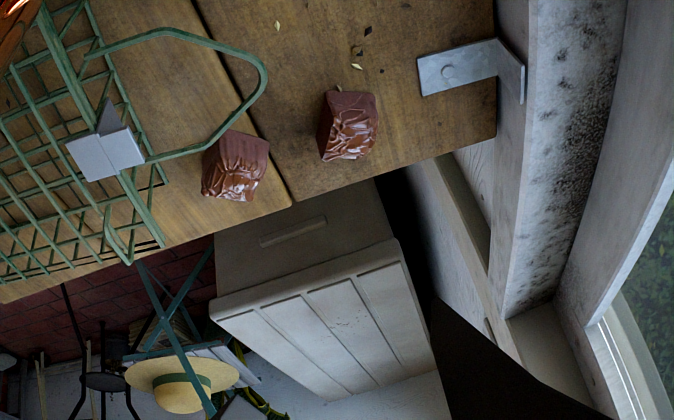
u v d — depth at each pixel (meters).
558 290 0.387
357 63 0.205
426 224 1.101
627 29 0.170
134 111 0.194
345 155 0.220
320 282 0.905
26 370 1.958
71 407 1.886
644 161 0.196
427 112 0.237
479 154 0.436
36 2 0.066
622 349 0.365
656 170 0.187
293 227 0.996
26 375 1.941
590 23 0.171
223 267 1.009
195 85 0.194
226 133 0.215
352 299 0.968
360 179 0.266
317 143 0.229
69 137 0.145
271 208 0.269
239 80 0.198
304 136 0.232
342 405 1.655
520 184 0.258
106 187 0.226
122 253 0.179
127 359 1.173
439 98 0.231
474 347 0.054
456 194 0.525
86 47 0.162
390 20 0.190
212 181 0.212
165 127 0.207
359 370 1.339
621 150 0.217
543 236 0.308
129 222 0.251
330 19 0.184
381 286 0.951
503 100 0.239
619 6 0.164
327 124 0.210
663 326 1.441
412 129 0.244
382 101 0.225
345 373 1.334
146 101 0.193
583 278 0.321
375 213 0.975
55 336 1.848
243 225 1.064
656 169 0.186
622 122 0.207
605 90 0.206
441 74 0.216
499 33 0.208
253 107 0.211
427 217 1.037
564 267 0.361
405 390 1.633
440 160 0.561
